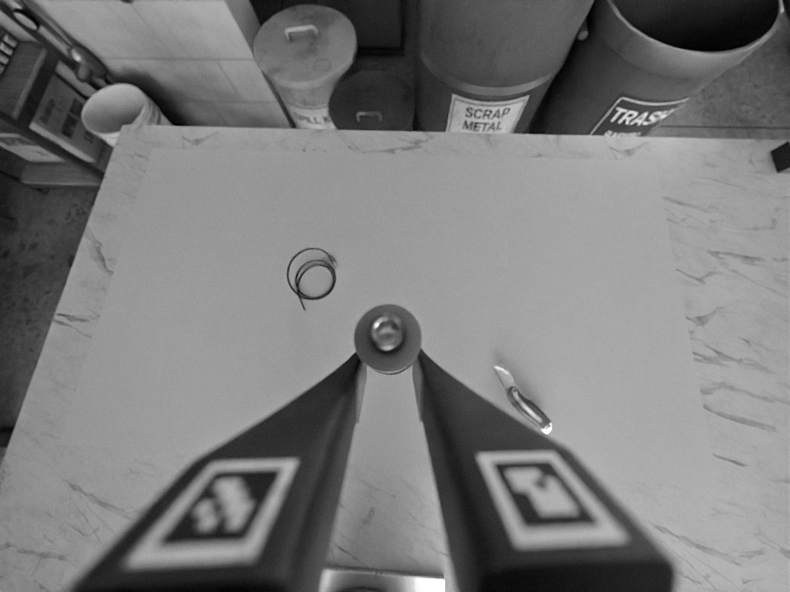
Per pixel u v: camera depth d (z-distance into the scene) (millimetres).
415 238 607
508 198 626
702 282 570
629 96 905
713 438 500
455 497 51
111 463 513
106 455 517
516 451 57
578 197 622
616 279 574
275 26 1066
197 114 1460
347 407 80
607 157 646
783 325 545
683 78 819
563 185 630
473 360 542
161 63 1201
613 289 570
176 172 663
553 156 650
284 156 667
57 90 1264
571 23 734
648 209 611
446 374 99
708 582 450
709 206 610
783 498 475
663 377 526
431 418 80
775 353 533
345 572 456
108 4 999
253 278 594
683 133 1507
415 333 108
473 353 545
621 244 593
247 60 1173
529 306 565
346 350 552
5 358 1297
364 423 519
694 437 500
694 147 647
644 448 498
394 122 989
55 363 561
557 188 629
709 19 951
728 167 632
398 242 606
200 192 648
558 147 656
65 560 478
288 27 1003
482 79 842
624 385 524
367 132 679
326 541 53
